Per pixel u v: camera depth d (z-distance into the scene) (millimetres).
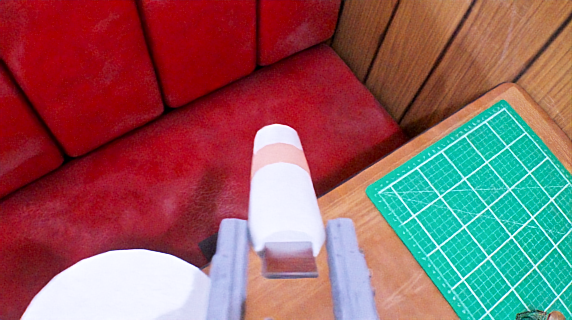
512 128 618
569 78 587
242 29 817
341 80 1001
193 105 928
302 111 947
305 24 919
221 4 735
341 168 896
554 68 602
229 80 916
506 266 521
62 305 192
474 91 768
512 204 561
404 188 553
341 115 956
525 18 603
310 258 162
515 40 638
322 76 1000
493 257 524
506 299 502
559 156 611
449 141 593
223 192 847
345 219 183
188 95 873
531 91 659
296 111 945
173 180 844
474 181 570
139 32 681
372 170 563
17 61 577
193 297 202
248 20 807
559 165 599
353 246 170
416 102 929
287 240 174
